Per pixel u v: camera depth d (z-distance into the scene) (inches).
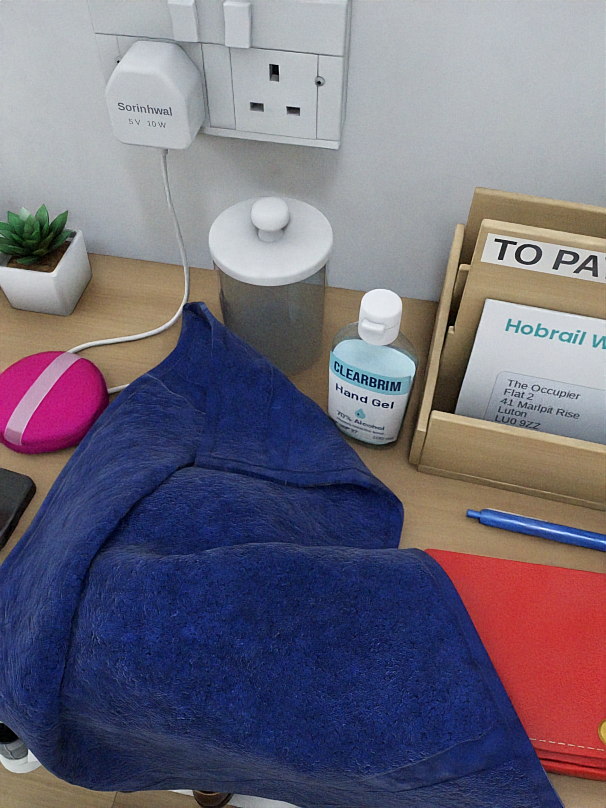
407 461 17.10
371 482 15.58
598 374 14.61
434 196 18.37
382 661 13.30
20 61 17.52
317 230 16.50
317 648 13.65
